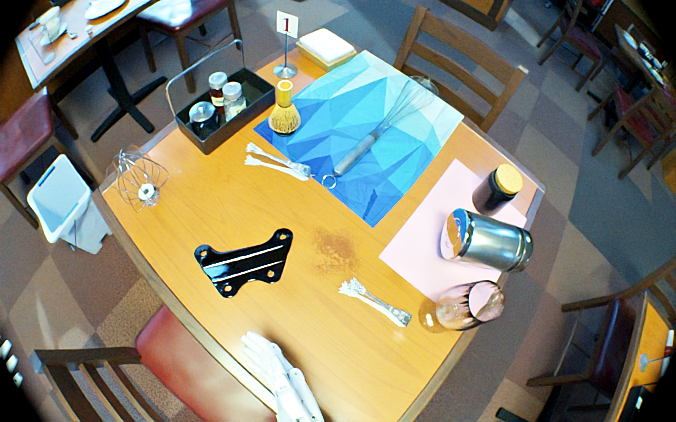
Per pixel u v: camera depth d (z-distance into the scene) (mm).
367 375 493
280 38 1935
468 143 735
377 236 604
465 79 935
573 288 1418
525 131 1861
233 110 621
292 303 533
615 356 808
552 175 1735
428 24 882
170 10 1316
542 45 2511
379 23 2147
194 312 501
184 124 602
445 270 586
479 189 626
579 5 1634
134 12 878
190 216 575
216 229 571
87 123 1495
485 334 1275
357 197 633
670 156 2032
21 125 926
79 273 1146
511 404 1131
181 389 668
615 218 1685
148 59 1605
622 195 1799
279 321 517
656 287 781
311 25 2036
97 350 519
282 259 558
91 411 358
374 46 2002
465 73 920
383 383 489
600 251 1547
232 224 579
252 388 460
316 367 490
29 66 718
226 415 657
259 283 540
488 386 1169
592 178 1801
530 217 668
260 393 459
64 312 1050
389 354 513
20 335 922
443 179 674
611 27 2884
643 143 1552
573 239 1554
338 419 454
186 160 624
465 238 476
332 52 782
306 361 493
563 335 1296
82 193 1230
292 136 677
